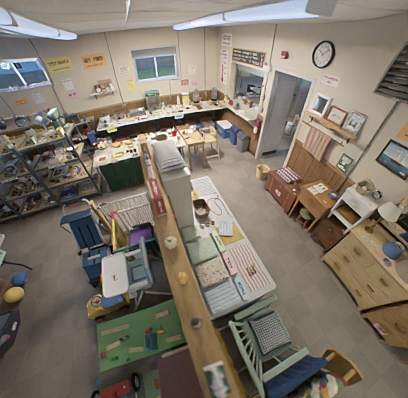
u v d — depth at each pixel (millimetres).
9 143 2156
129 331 1522
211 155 4397
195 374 976
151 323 1583
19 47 2797
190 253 1778
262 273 1674
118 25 2328
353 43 1575
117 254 1810
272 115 3601
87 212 1938
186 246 1835
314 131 2423
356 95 1753
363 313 1895
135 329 1538
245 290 1522
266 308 1718
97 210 2286
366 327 1805
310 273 2353
